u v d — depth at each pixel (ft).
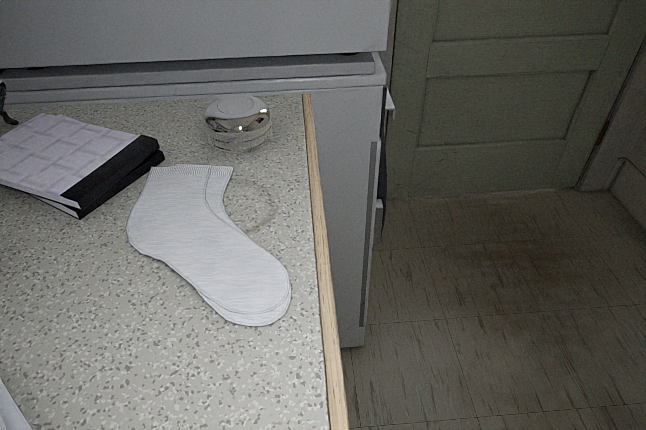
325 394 0.966
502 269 5.053
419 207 5.839
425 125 5.273
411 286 4.894
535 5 4.436
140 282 1.197
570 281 4.915
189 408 0.946
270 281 1.175
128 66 2.401
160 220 1.352
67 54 2.243
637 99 5.110
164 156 1.623
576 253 5.215
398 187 5.808
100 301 1.153
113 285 1.191
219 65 2.395
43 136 1.613
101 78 2.346
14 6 2.078
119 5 2.110
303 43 2.299
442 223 5.613
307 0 2.160
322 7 2.187
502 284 4.898
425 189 5.869
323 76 2.444
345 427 0.914
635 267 5.049
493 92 5.050
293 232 1.328
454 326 4.517
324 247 1.282
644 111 5.306
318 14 2.208
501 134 5.443
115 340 1.069
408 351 4.319
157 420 0.929
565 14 4.520
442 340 4.402
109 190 1.437
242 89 2.442
